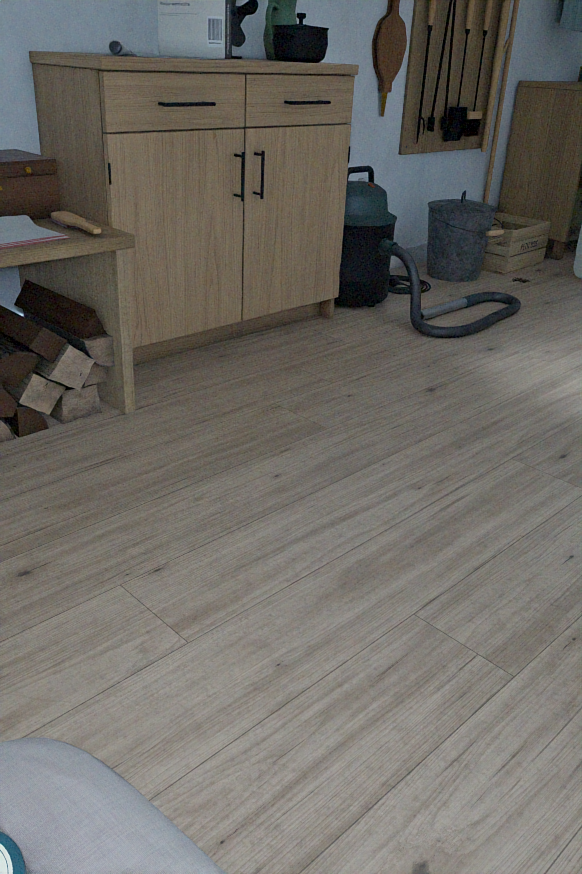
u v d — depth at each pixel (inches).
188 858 22.75
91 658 45.61
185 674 44.79
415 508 62.29
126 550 55.42
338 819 36.79
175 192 79.34
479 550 57.38
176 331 85.99
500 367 91.56
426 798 38.04
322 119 89.99
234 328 95.80
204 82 77.10
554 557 57.00
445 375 88.49
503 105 137.73
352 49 107.73
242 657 46.24
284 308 96.89
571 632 49.59
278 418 76.26
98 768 25.61
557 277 130.89
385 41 109.67
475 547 57.71
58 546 55.49
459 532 59.43
